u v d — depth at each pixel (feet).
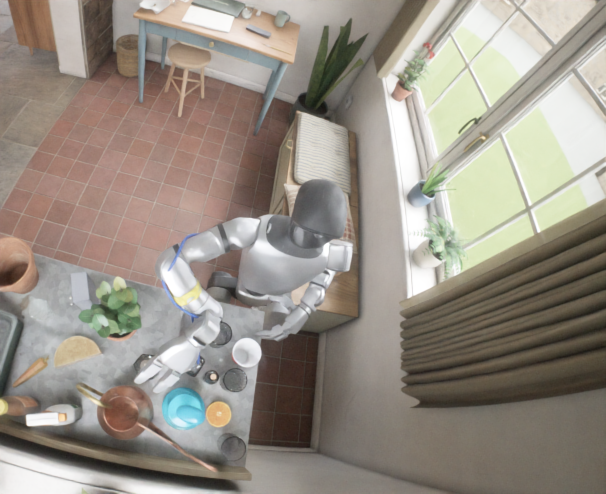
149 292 2.995
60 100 6.355
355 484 2.847
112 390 2.196
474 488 2.194
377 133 6.121
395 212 4.867
